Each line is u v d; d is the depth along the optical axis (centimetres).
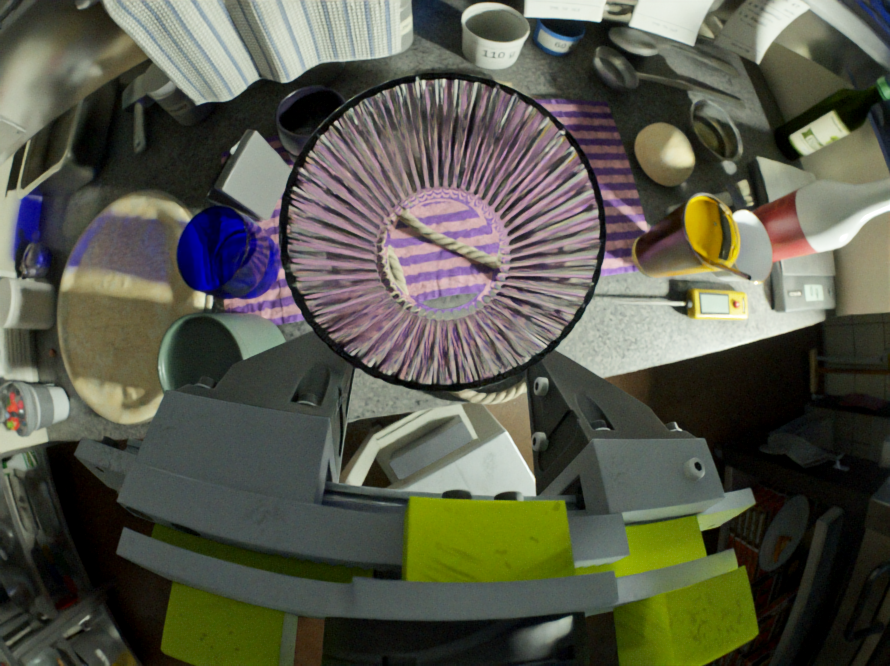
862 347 97.4
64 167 32.1
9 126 16.9
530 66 41.1
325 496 8.1
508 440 46.9
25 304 32.3
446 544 5.4
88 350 38.8
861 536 43.6
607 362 40.6
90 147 35.7
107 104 37.7
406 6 32.9
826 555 51.8
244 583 5.1
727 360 130.0
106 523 124.4
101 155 38.9
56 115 20.7
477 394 39.3
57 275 39.6
